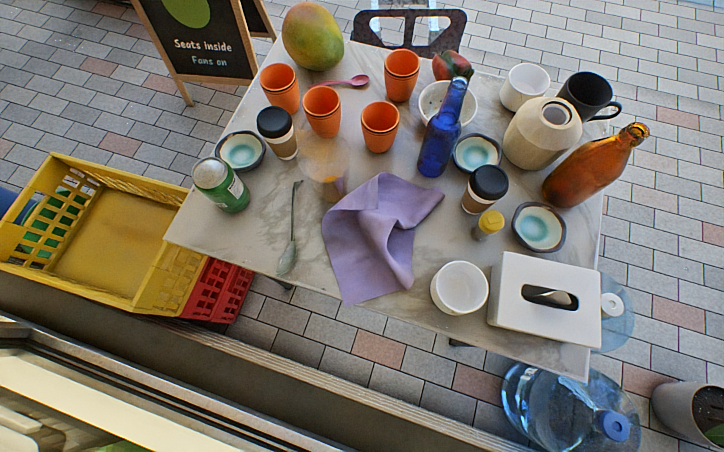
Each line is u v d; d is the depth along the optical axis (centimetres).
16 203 81.5
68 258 95.6
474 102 64.6
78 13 187.7
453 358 121.4
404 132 68.8
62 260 95.4
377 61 75.8
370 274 58.1
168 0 122.1
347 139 68.3
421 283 57.6
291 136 59.9
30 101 165.8
